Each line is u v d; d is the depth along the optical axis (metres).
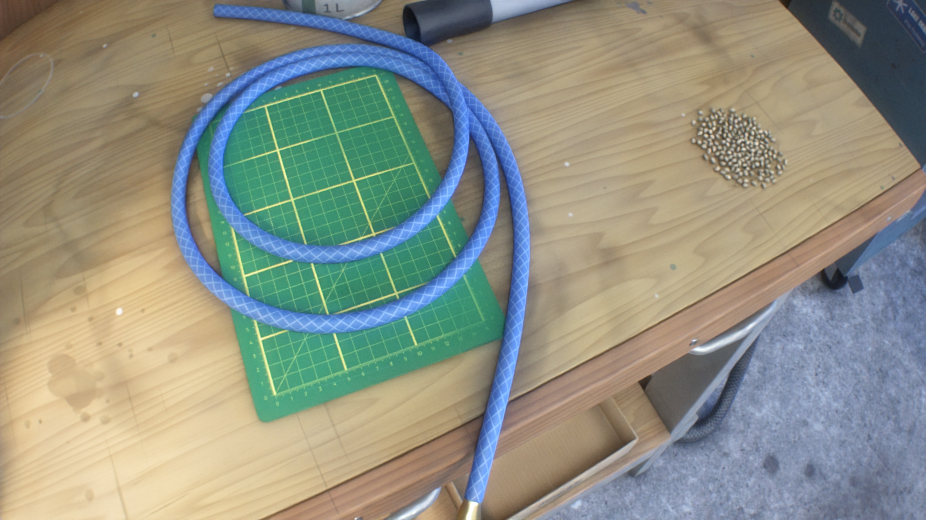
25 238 0.485
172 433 0.425
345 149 0.552
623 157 0.581
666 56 0.656
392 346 0.469
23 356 0.434
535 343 0.485
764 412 1.471
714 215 0.560
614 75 0.632
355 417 0.446
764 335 1.572
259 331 0.465
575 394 0.469
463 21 0.612
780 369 1.530
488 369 0.472
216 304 0.476
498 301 0.500
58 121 0.550
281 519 0.406
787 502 1.365
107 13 0.629
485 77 0.614
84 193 0.513
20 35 0.612
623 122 0.602
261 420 0.435
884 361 1.565
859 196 0.592
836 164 0.609
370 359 0.463
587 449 1.143
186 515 0.399
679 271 0.528
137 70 0.587
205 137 0.547
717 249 0.542
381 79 0.595
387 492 0.423
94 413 0.423
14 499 0.377
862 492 1.383
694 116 0.617
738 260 0.539
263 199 0.520
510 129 0.584
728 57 0.668
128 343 0.453
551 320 0.496
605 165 0.574
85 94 0.568
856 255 1.468
